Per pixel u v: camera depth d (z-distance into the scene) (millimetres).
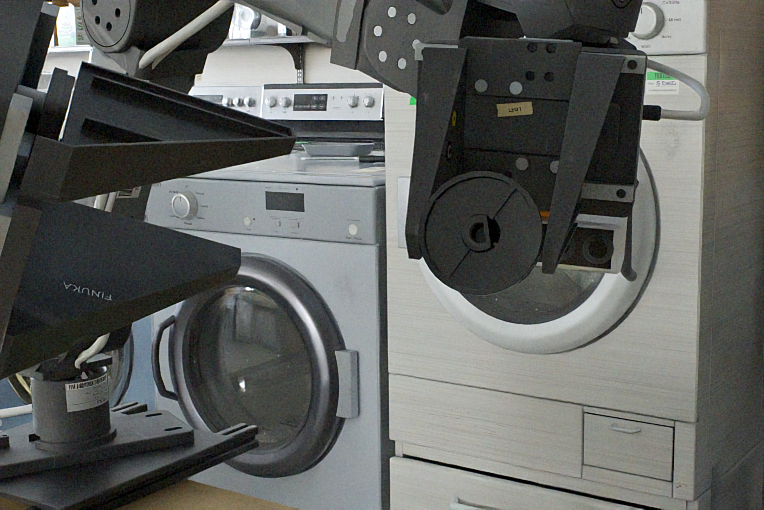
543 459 2225
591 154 435
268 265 2506
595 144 437
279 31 5912
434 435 2370
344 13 627
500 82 478
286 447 2528
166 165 325
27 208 294
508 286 412
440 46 491
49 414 885
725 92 2024
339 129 5332
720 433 2151
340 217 2406
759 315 2311
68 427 886
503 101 482
